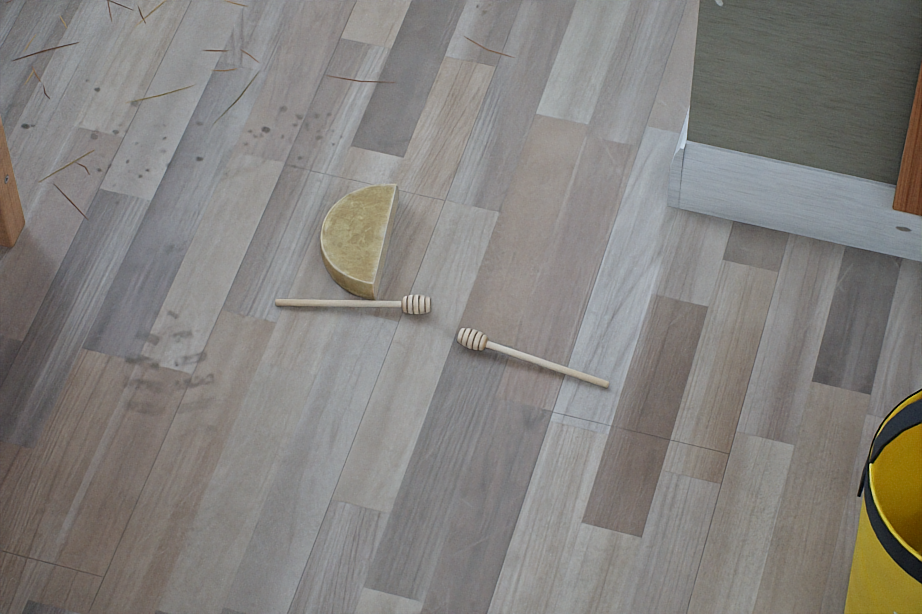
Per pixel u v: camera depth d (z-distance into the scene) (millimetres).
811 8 2376
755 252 2603
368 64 2766
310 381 2505
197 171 2673
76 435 2467
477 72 2758
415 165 2677
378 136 2702
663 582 2362
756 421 2473
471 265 2594
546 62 2767
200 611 2345
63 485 2431
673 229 2622
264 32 2797
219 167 2677
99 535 2396
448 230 2622
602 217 2632
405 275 2586
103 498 2422
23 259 2601
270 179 2666
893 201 2499
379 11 2816
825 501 2416
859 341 2532
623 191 2654
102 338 2539
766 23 2408
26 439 2464
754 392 2494
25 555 2383
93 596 2355
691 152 2572
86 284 2581
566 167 2674
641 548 2384
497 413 2480
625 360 2519
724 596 2352
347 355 2524
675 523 2401
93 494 2424
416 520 2405
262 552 2384
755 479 2432
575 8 2817
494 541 2390
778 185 2568
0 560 2379
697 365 2515
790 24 2400
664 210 2638
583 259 2598
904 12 2346
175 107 2729
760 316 2552
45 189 2659
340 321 2551
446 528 2399
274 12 2815
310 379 2507
